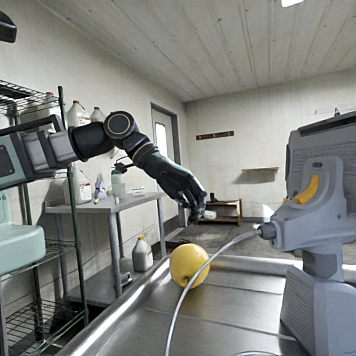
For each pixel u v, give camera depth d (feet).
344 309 0.744
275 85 12.029
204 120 13.705
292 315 0.863
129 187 8.188
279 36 7.433
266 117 12.345
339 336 0.734
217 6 5.813
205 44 7.562
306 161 0.889
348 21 6.910
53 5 5.420
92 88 6.681
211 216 13.258
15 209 4.521
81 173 5.290
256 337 0.875
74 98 6.038
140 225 8.731
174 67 8.986
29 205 4.652
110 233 4.518
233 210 13.511
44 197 5.102
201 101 13.670
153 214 9.720
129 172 8.234
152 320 1.020
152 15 5.870
